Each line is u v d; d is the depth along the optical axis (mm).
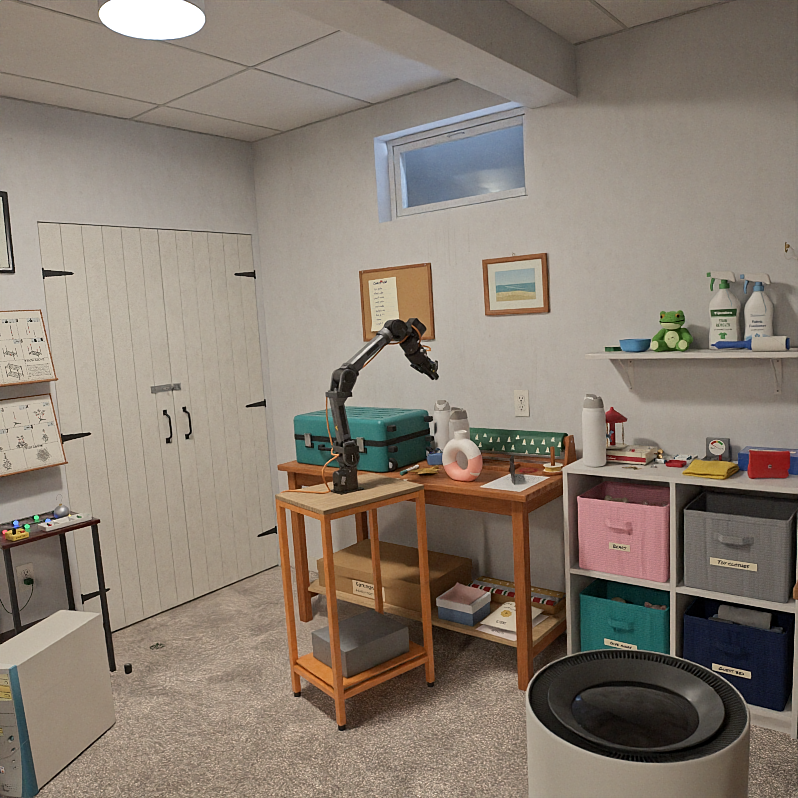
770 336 2299
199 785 2125
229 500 3781
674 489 2301
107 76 2666
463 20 2041
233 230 3746
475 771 2123
